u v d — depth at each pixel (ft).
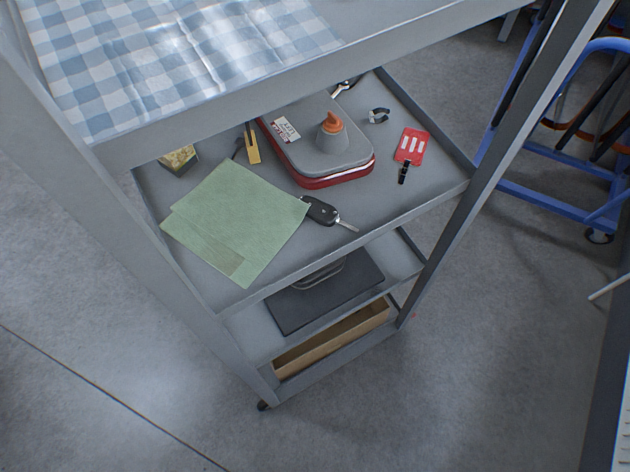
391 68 7.816
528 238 6.088
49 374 5.140
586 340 5.375
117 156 0.969
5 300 5.594
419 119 2.727
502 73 7.763
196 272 2.210
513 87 5.583
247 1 1.302
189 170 2.533
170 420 4.896
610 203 5.034
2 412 4.932
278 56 1.190
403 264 3.666
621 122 5.310
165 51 1.195
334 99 2.827
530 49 5.093
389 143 2.644
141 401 4.995
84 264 5.852
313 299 3.438
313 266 2.166
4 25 1.128
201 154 2.593
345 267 3.578
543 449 4.773
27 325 5.432
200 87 1.127
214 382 5.102
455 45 8.138
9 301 5.588
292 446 4.772
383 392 5.056
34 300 5.596
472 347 5.323
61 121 0.763
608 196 6.450
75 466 4.668
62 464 4.678
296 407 4.970
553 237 6.098
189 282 1.548
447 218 6.245
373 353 5.280
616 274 5.807
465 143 6.948
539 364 5.227
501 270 5.841
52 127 0.723
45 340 5.340
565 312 5.553
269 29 1.248
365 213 2.392
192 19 1.251
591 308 5.582
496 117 6.093
